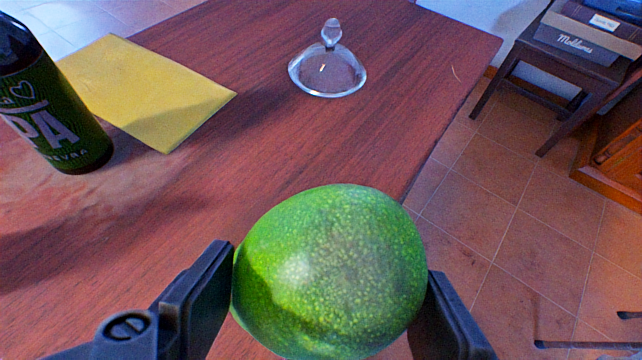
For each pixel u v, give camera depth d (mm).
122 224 301
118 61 434
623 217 1416
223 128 383
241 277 107
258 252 101
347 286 86
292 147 375
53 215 300
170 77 423
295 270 90
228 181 340
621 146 1328
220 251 105
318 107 419
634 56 1139
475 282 1181
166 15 2040
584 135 1693
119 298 263
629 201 1424
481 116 1732
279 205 114
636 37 1108
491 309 1128
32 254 278
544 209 1404
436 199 1385
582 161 1499
